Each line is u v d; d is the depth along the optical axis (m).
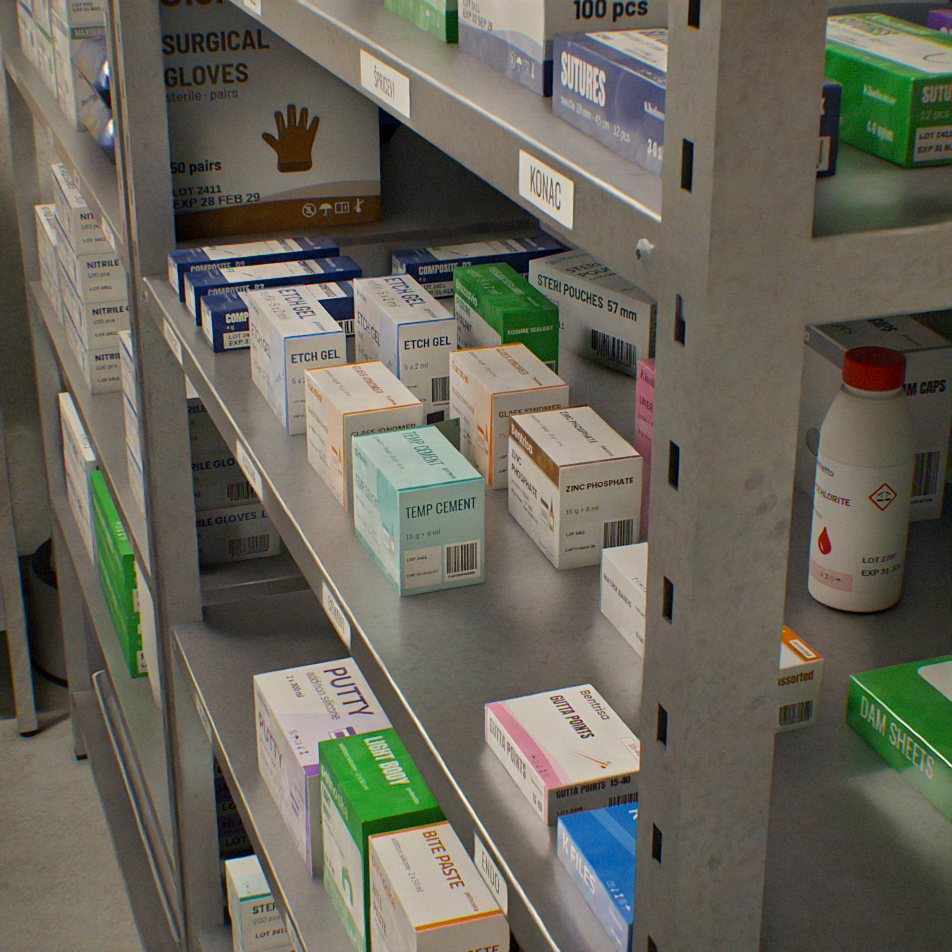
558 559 1.131
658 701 0.638
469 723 0.968
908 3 0.793
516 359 1.284
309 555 1.167
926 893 0.831
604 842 0.831
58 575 3.124
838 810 0.893
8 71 2.743
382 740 1.394
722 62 0.529
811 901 0.826
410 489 1.078
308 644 1.812
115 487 2.168
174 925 2.611
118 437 2.311
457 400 1.298
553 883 0.839
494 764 0.932
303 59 1.782
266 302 1.388
